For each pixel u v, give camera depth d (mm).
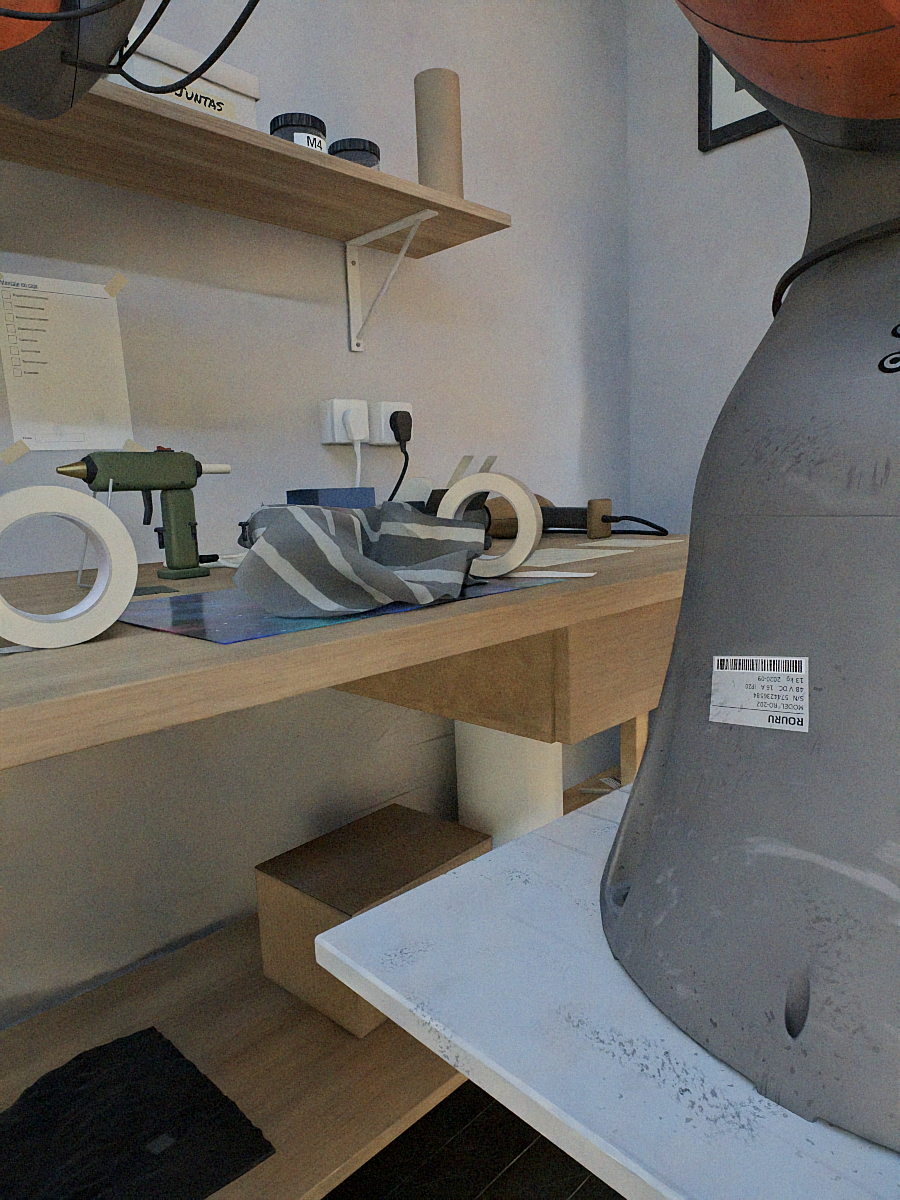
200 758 1162
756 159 1627
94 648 461
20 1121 813
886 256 258
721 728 246
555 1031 243
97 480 773
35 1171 757
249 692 416
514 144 1552
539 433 1672
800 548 224
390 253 1349
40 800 1005
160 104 829
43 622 459
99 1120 816
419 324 1408
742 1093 216
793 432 227
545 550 999
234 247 1142
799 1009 214
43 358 969
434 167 1185
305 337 1239
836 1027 203
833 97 236
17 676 394
